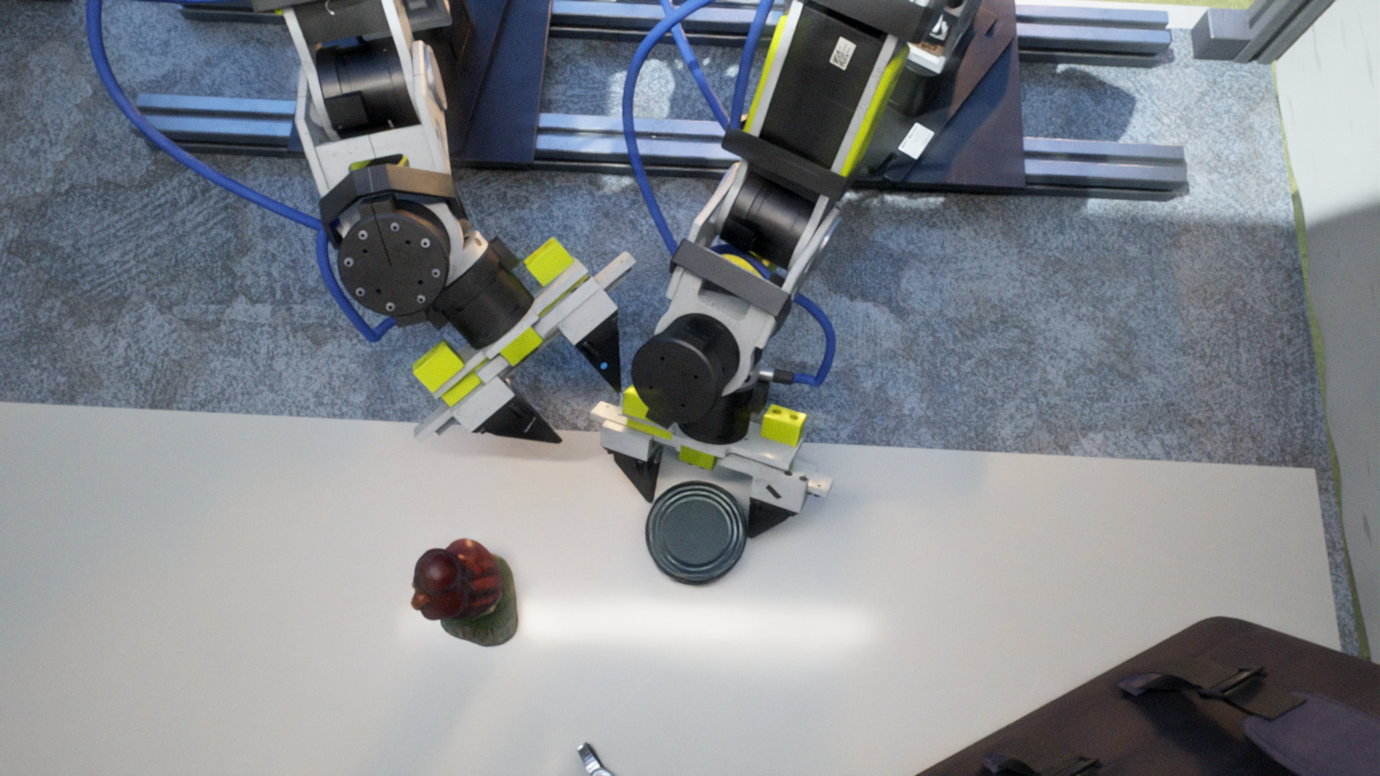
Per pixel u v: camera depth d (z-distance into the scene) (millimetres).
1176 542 812
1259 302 879
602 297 672
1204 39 936
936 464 829
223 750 752
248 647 775
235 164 906
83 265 873
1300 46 916
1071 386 852
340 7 554
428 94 585
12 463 817
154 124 872
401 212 538
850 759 757
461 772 749
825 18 523
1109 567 805
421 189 552
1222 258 892
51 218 886
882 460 829
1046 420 843
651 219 895
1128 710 668
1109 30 918
